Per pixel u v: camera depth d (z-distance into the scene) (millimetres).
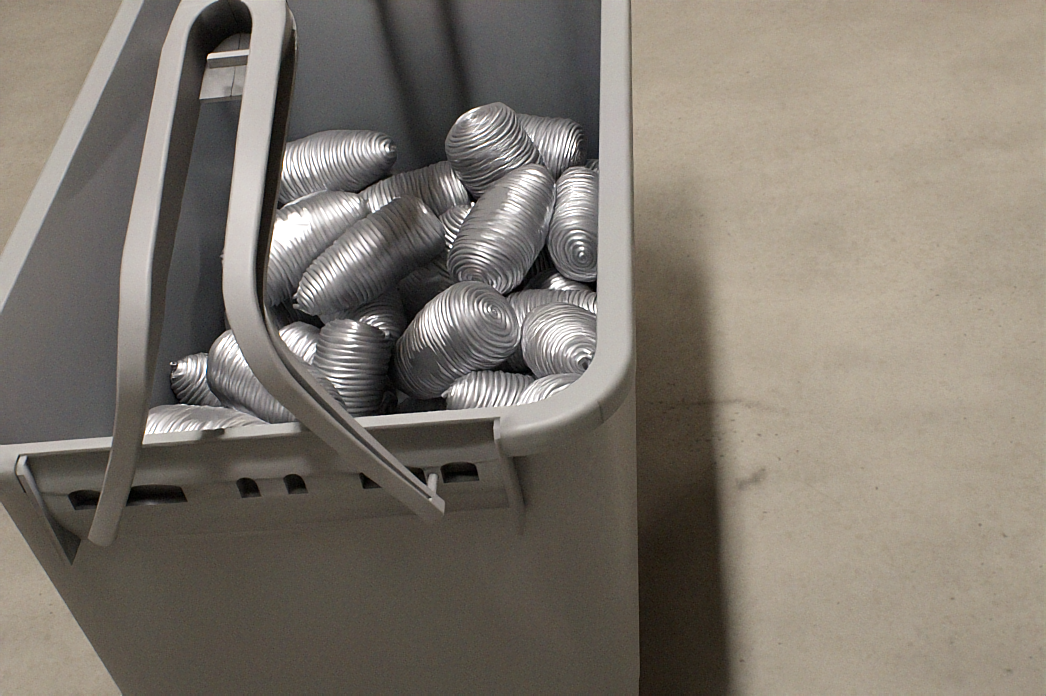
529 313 861
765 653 895
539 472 633
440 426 609
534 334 819
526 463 629
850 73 1335
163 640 727
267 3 622
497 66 1040
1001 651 874
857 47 1364
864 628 898
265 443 619
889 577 923
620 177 712
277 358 551
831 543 948
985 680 861
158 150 581
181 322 919
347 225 953
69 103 1491
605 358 620
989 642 879
